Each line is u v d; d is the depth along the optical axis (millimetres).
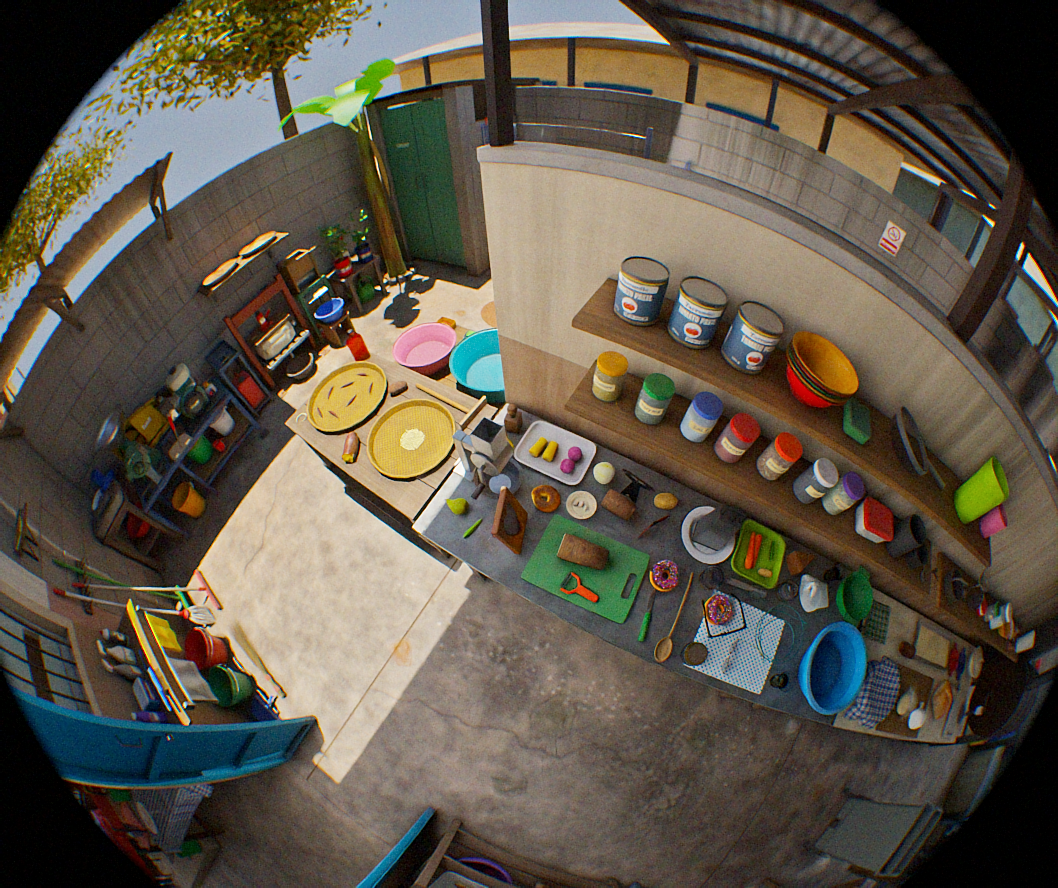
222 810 822
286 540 2018
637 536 1166
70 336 804
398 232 3437
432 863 700
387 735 1424
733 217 517
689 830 1034
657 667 1621
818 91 958
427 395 1655
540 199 706
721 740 1342
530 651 1703
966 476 446
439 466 1451
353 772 1269
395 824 1103
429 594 1869
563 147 618
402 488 1401
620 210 639
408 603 1839
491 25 346
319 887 641
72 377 932
